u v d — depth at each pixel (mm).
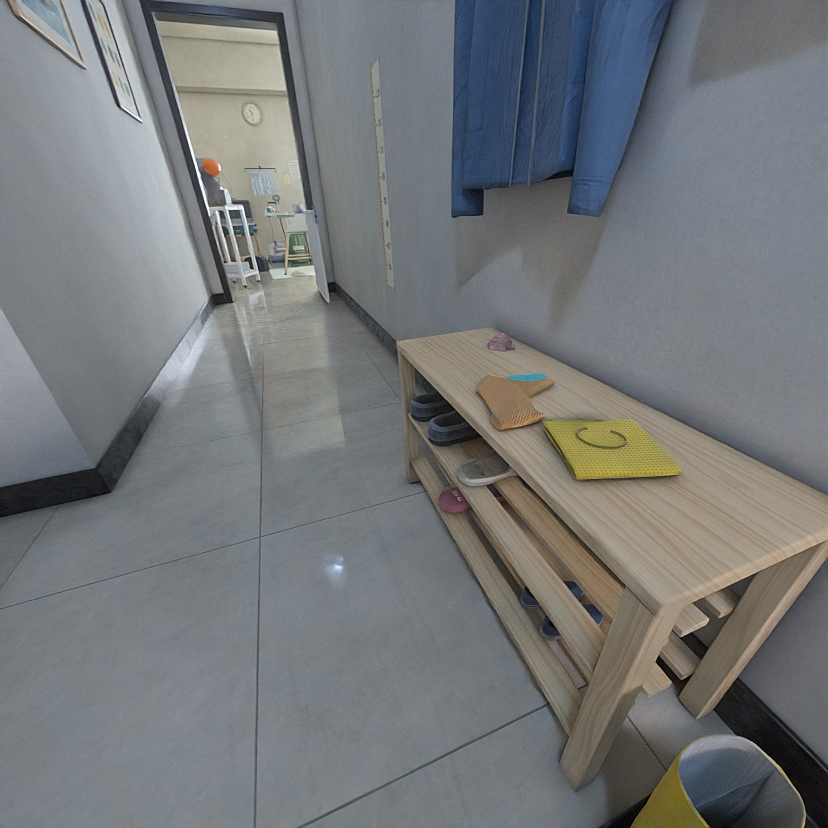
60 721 652
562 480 465
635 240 599
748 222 454
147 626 798
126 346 1543
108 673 718
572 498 437
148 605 841
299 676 700
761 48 411
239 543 989
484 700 654
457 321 1294
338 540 984
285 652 739
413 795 552
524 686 670
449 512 928
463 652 725
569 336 786
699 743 354
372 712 645
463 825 523
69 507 1141
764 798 351
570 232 726
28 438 1052
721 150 465
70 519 1094
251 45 5456
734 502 421
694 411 564
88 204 1475
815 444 436
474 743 602
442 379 750
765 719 546
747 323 476
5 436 1031
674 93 502
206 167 3926
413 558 924
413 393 1026
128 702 673
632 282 620
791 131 402
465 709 643
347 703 658
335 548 961
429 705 651
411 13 1159
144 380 1649
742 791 377
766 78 412
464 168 840
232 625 792
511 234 904
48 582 905
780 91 403
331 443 1395
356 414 1585
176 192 3046
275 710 653
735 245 471
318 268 3494
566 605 531
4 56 1135
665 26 496
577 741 508
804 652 490
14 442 1044
